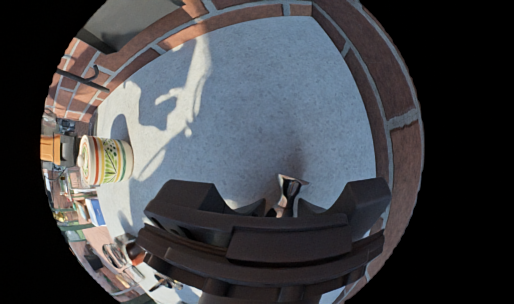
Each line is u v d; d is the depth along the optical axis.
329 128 0.152
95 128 0.274
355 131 0.141
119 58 0.185
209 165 0.187
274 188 0.166
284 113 0.167
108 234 1.640
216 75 0.192
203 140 0.191
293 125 0.164
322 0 0.092
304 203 0.105
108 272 1.773
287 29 0.169
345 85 0.146
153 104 0.219
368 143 0.134
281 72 0.170
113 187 0.245
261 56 0.178
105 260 1.986
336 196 0.144
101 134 0.270
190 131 0.197
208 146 0.189
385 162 0.107
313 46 0.158
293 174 0.161
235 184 0.177
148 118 0.220
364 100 0.139
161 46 0.209
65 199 2.252
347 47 0.123
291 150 0.163
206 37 0.203
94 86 0.157
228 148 0.182
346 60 0.145
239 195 0.175
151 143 0.214
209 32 0.203
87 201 1.288
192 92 0.200
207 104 0.193
